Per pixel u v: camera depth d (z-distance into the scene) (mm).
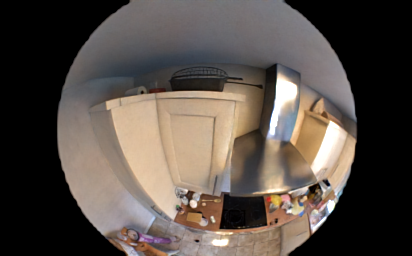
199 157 516
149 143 423
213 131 439
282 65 333
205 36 240
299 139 604
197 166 548
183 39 255
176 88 473
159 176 508
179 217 686
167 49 329
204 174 566
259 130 698
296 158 383
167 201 578
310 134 451
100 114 231
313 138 407
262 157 433
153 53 337
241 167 437
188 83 448
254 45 251
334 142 227
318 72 151
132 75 652
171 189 663
